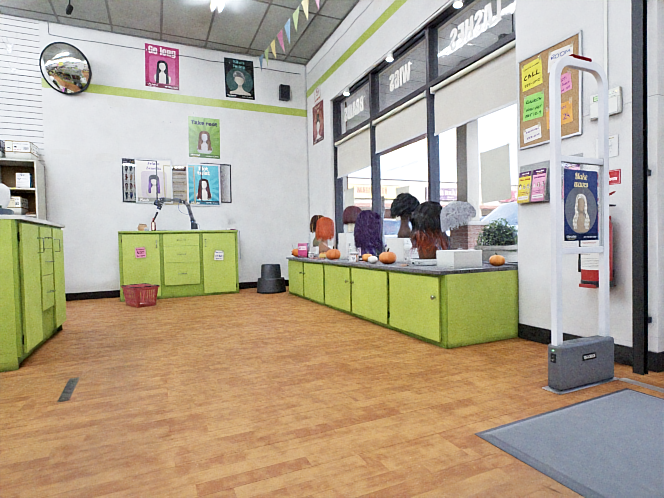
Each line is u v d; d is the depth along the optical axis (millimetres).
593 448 1294
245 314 3919
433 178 3770
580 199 1848
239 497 1093
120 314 4087
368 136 4878
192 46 5819
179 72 5752
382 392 1825
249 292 5676
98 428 1529
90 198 5325
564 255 2443
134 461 1289
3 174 4937
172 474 1211
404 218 3641
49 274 2892
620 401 1652
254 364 2292
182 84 5771
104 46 5365
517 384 1885
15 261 2278
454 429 1455
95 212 5351
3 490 1150
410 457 1274
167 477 1196
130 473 1221
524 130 2662
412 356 2377
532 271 2655
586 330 2332
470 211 2723
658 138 1977
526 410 1600
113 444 1403
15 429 1537
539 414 1558
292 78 6444
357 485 1135
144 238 5111
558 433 1397
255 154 6218
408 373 2076
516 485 1118
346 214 4565
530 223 2657
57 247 3143
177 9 4891
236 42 5762
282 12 5026
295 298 4958
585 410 1578
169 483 1165
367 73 4786
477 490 1100
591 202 1881
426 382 1939
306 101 6547
